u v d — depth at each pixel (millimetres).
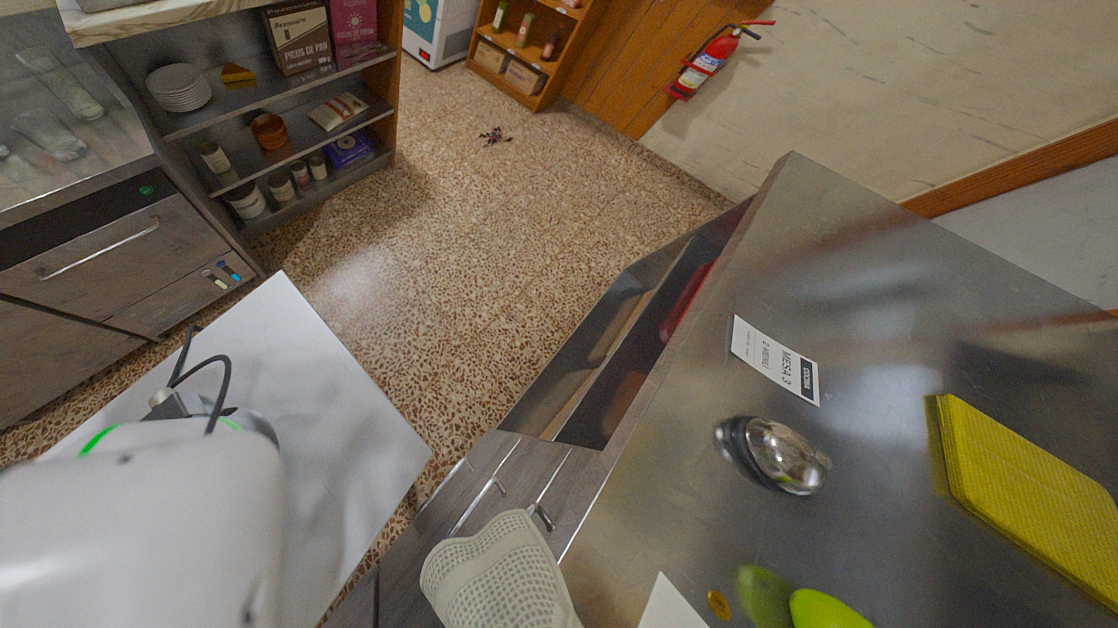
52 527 107
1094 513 398
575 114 2297
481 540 412
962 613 350
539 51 2164
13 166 652
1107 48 901
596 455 507
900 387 490
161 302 1054
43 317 799
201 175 1186
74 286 799
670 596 344
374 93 1561
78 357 974
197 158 1234
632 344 865
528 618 295
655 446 425
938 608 351
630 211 1802
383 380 1217
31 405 983
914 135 1225
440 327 1349
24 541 102
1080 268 788
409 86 2384
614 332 1250
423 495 1029
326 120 1378
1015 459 428
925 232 686
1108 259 762
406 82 2413
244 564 119
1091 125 959
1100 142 936
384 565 791
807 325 541
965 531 393
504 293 1459
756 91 1511
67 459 135
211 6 744
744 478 410
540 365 1286
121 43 903
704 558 364
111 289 882
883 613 347
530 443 716
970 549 383
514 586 329
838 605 317
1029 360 530
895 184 1318
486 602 329
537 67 2076
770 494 402
